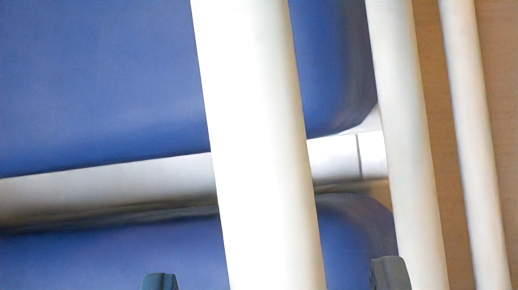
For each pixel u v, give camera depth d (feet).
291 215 0.770
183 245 1.731
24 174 1.963
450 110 3.695
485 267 1.934
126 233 1.816
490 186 1.925
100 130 1.771
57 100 1.793
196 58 1.664
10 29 1.824
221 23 0.767
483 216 1.927
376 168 2.051
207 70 0.785
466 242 3.711
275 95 0.768
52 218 2.339
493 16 3.598
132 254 1.769
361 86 1.720
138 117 1.730
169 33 1.682
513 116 3.598
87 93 1.764
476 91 1.920
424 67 3.723
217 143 0.787
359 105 1.734
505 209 3.639
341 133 2.011
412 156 1.321
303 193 0.782
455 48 1.924
